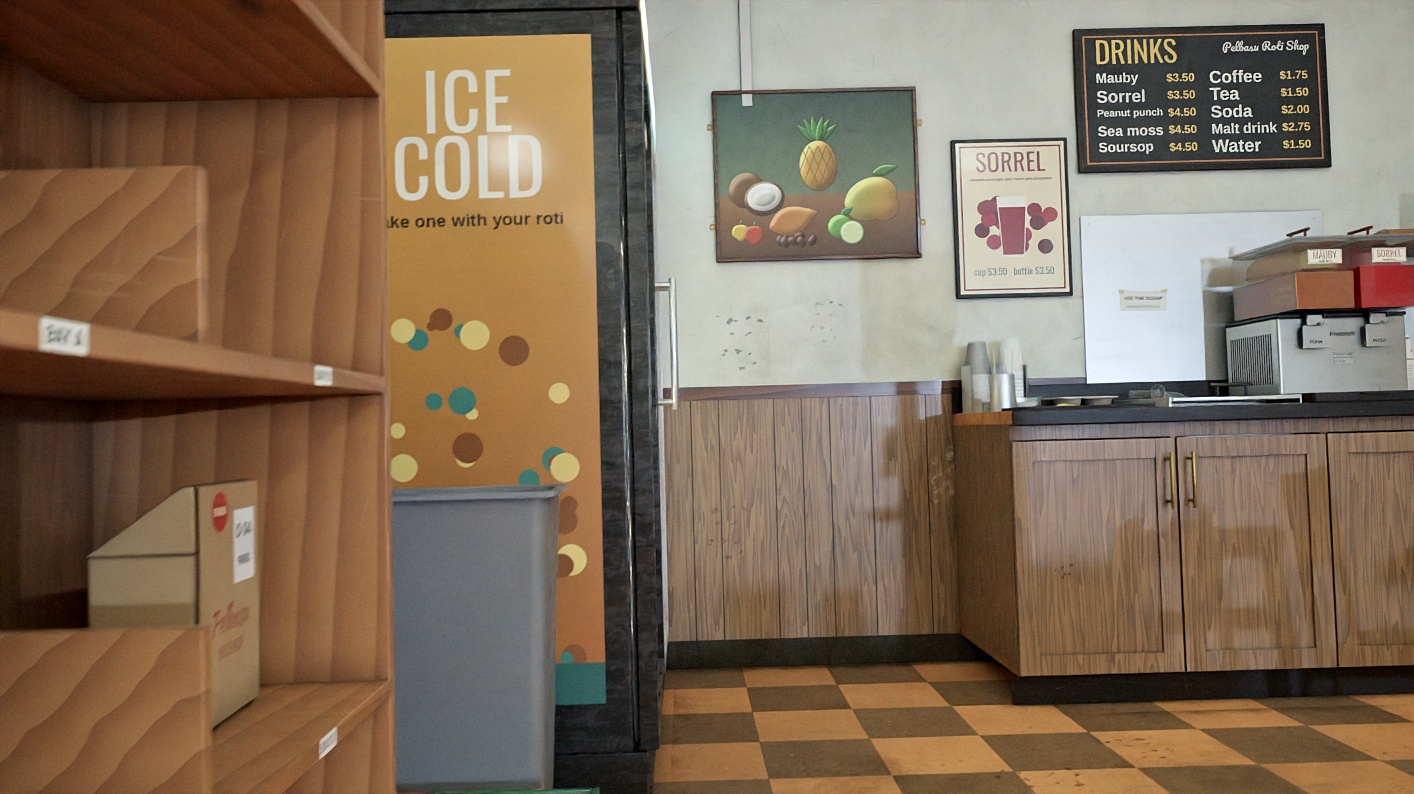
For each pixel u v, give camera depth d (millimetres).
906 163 3836
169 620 1117
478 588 1973
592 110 2343
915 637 3782
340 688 1327
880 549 3795
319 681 1367
